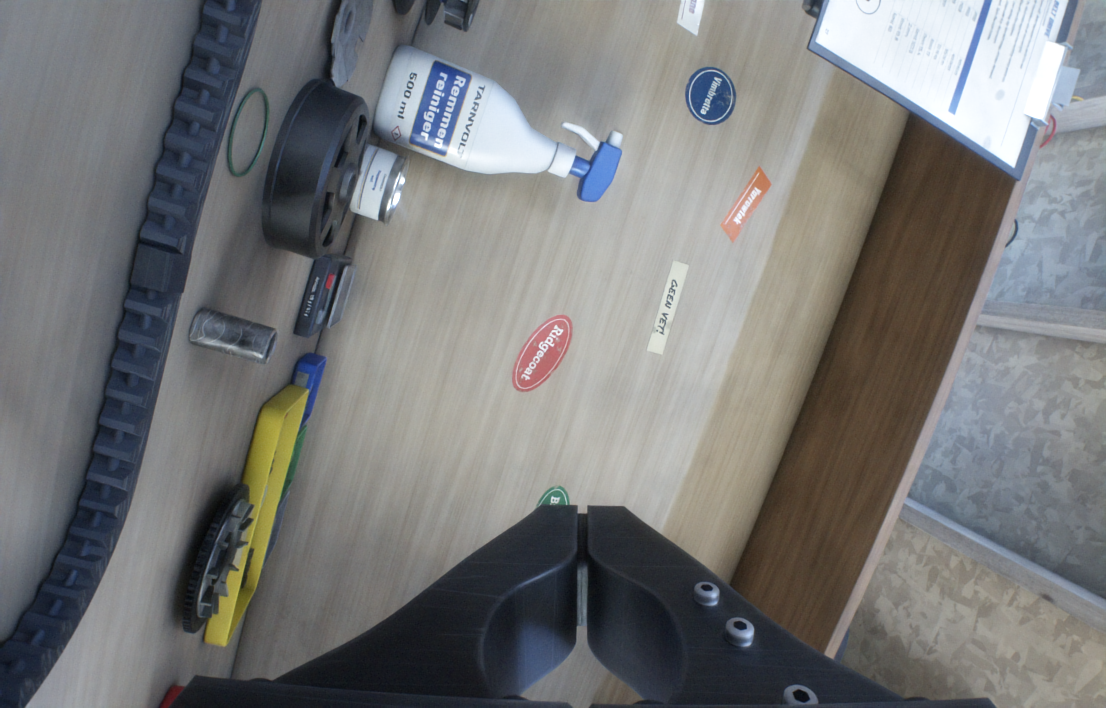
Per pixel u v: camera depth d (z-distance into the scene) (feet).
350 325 2.148
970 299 2.001
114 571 0.789
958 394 5.072
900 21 1.652
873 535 2.106
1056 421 4.171
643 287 2.402
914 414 2.096
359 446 2.243
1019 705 3.779
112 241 0.551
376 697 0.172
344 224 1.910
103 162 0.493
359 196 1.725
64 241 0.471
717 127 2.347
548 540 0.337
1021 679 3.829
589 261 2.325
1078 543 3.769
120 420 0.622
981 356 4.955
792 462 2.661
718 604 0.269
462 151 1.860
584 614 0.337
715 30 2.266
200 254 0.791
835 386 2.541
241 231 0.933
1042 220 4.721
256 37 0.731
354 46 1.194
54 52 0.382
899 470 2.085
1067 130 4.658
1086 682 3.440
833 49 1.617
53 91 0.396
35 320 0.462
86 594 0.598
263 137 0.880
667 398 2.528
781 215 2.494
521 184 2.202
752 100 2.361
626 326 2.417
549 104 2.169
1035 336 4.521
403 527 2.349
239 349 0.859
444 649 0.237
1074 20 1.881
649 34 2.207
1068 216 4.500
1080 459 3.925
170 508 0.977
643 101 2.253
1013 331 4.723
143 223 0.603
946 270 2.138
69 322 0.516
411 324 2.203
